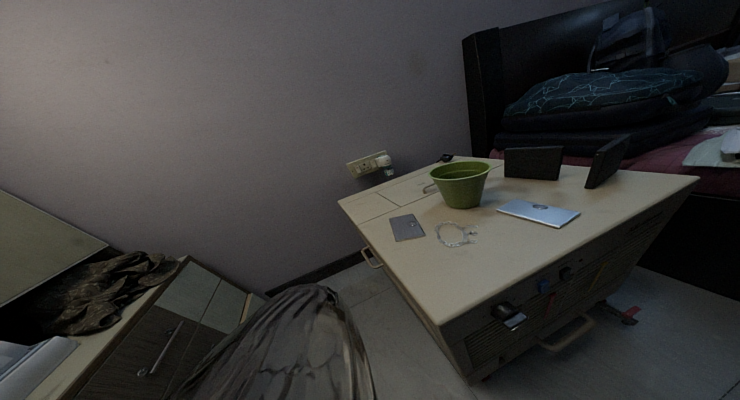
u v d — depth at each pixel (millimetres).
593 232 267
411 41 627
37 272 428
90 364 341
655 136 461
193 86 501
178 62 473
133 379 376
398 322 676
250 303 772
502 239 302
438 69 699
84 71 431
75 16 395
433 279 271
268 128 602
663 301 525
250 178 651
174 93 495
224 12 461
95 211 551
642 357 445
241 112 561
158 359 405
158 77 473
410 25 605
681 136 493
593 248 279
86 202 535
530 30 689
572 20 728
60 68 418
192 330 529
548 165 394
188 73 487
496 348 372
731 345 425
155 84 477
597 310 548
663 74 448
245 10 471
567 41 755
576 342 500
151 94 482
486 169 370
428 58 670
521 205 355
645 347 458
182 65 478
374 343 636
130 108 481
